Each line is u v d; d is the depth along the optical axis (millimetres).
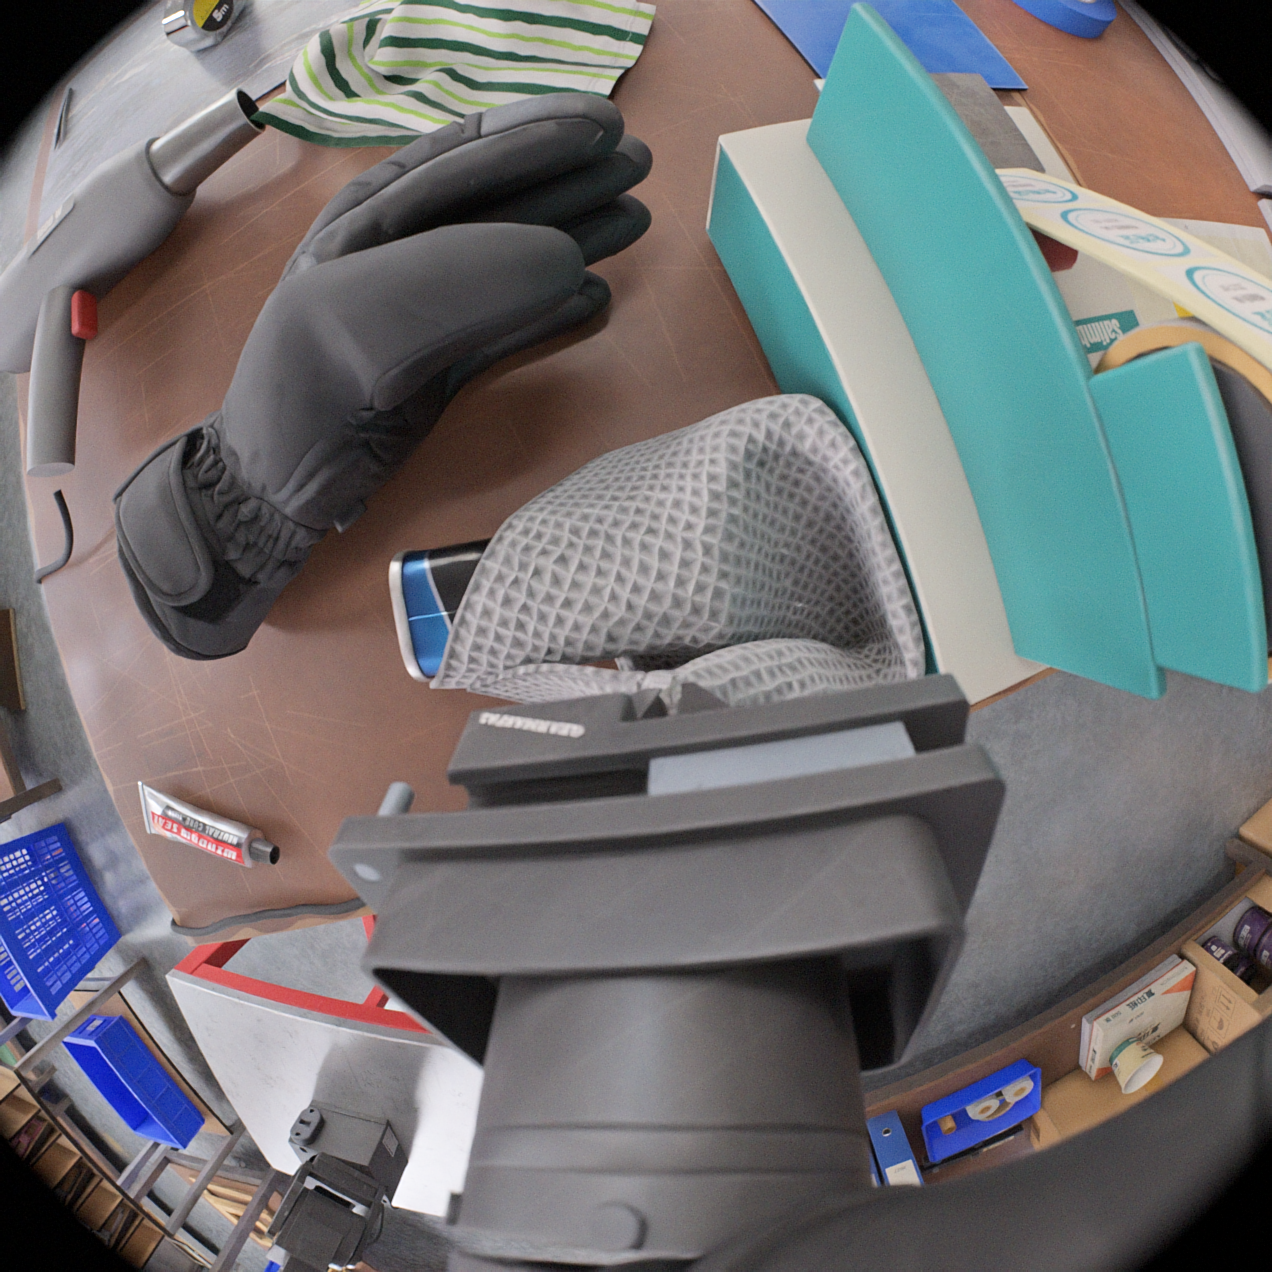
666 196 233
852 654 226
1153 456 88
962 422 160
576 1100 53
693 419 249
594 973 66
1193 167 201
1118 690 1003
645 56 218
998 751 1029
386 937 73
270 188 233
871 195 141
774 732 89
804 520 205
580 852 80
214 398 252
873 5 199
